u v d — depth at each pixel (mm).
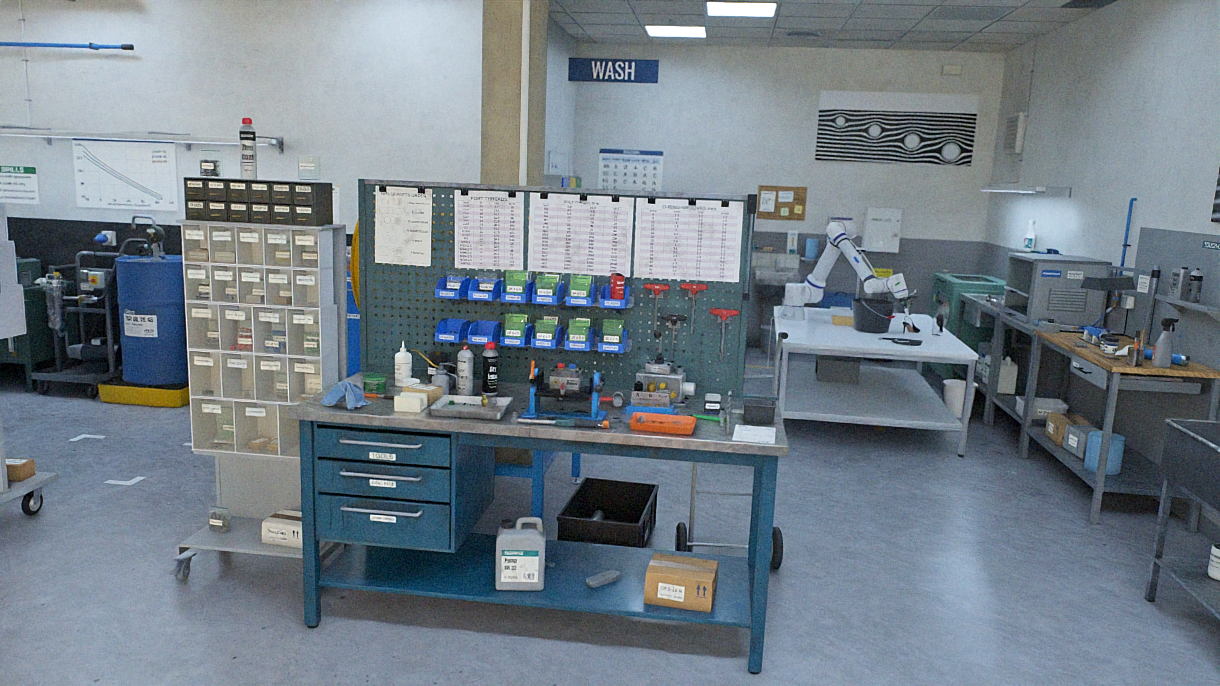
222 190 3705
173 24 6831
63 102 7056
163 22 6838
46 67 7021
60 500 4784
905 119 9372
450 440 3350
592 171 9907
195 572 4013
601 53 9666
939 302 8465
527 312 3908
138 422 6251
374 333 4014
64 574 3943
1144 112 6003
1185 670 3523
